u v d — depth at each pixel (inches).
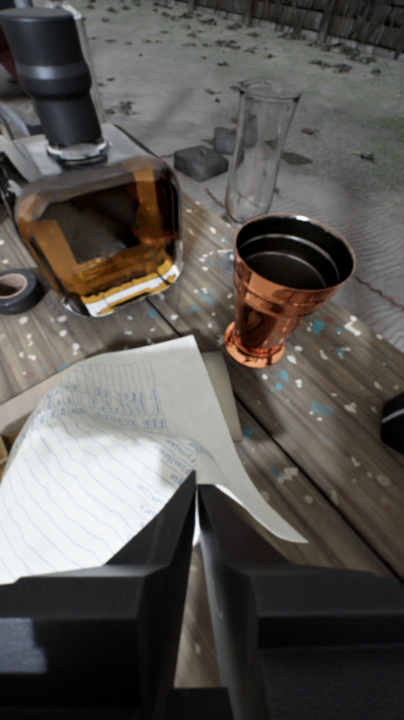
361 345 11.58
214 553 2.70
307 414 9.77
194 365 9.62
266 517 5.97
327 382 10.52
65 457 4.93
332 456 9.00
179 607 2.71
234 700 2.01
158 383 9.17
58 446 5.10
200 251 14.56
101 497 4.55
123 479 4.63
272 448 9.06
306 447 9.13
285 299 6.60
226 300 12.67
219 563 2.46
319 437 9.33
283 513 8.04
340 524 7.94
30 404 8.82
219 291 12.97
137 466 4.69
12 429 8.35
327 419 9.70
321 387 10.39
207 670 6.21
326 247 7.93
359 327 12.12
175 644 2.54
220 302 12.59
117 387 8.61
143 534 2.67
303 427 9.50
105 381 8.48
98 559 4.28
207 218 16.31
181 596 2.82
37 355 10.63
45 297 12.30
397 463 8.96
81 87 6.27
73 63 5.93
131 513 4.51
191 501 3.43
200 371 9.47
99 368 8.85
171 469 4.67
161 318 11.91
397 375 10.83
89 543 4.34
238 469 7.76
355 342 11.65
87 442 5.07
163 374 9.39
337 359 11.13
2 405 8.76
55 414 6.05
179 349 10.12
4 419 8.51
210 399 8.92
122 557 2.33
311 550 7.56
